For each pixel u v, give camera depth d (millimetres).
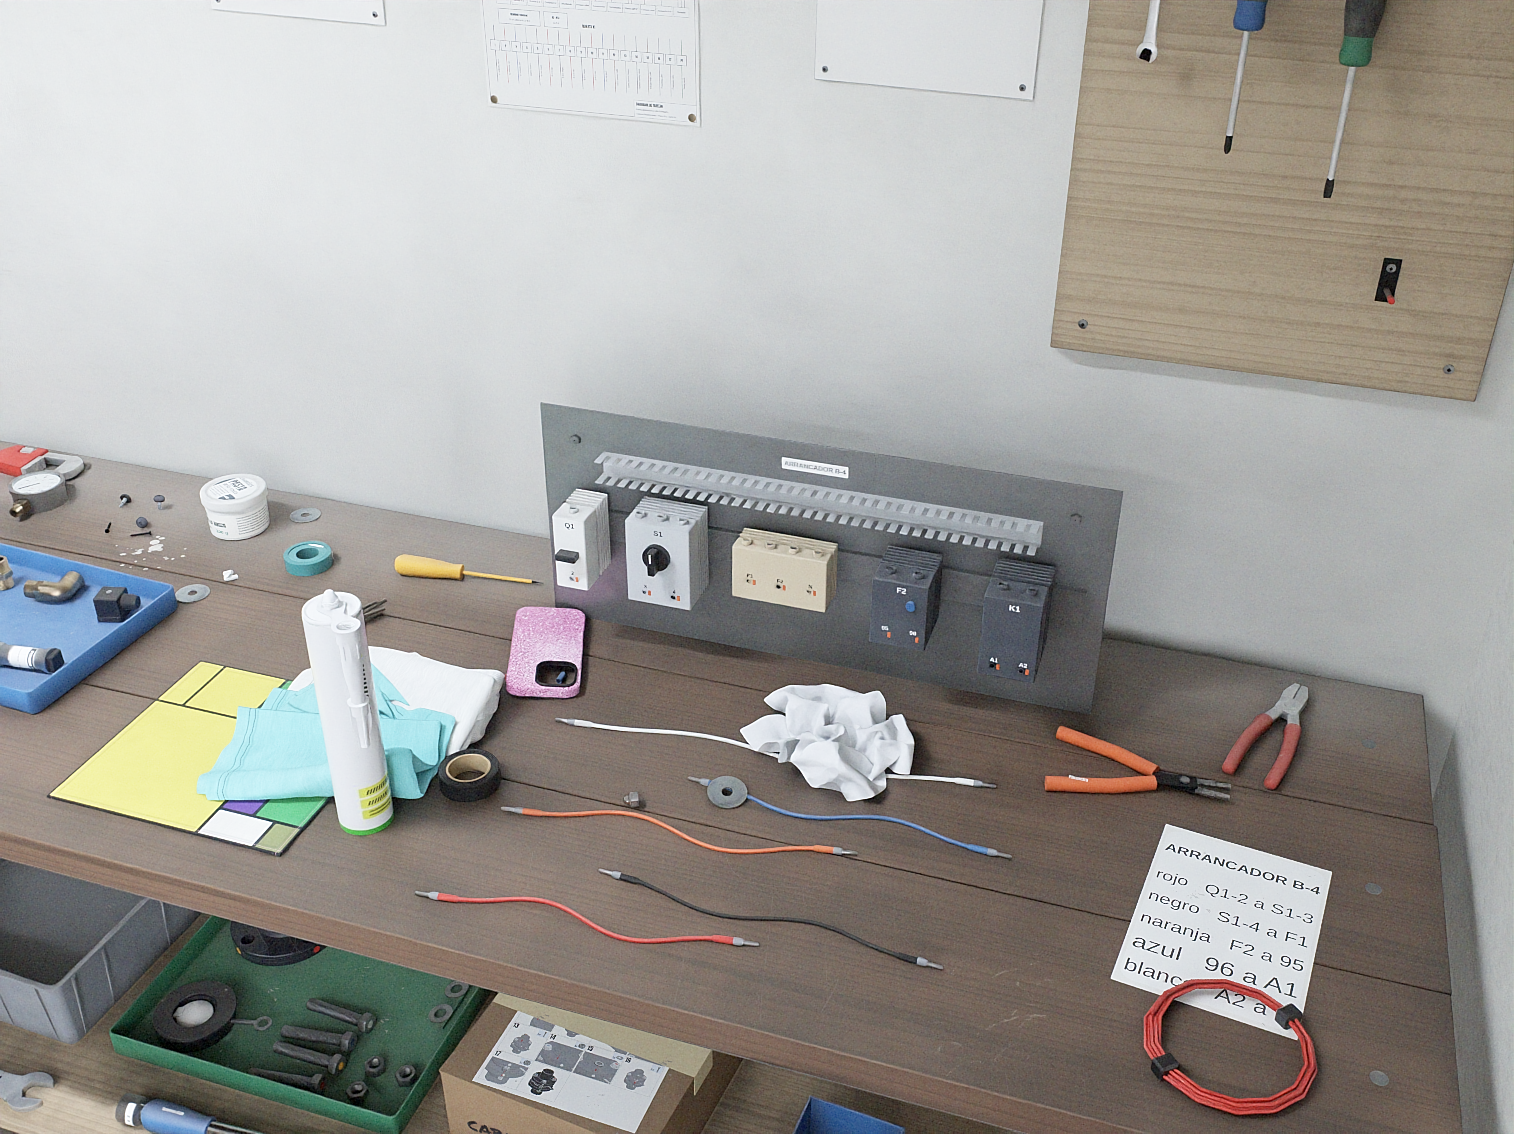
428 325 1762
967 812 1403
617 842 1365
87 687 1564
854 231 1537
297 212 1741
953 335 1559
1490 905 1313
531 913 1287
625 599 1652
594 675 1588
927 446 1633
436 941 1258
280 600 1710
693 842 1363
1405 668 1583
